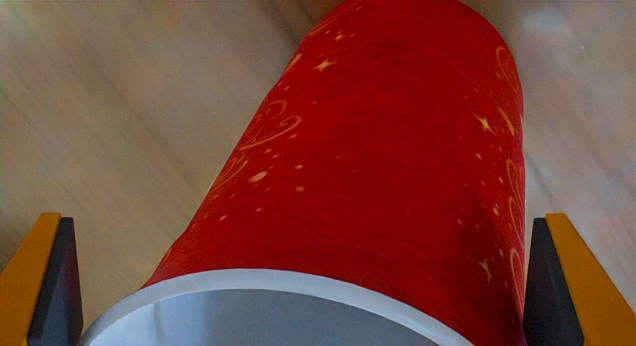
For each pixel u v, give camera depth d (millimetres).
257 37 288
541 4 268
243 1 283
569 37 272
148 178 322
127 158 319
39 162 326
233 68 295
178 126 309
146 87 304
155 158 317
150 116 309
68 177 327
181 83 301
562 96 281
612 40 270
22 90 312
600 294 186
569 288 188
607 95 279
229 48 292
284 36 287
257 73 295
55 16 296
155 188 323
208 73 297
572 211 300
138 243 337
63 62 304
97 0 291
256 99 299
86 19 295
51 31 299
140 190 325
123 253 340
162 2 288
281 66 292
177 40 293
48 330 183
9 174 331
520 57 277
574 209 300
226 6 285
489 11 272
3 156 327
